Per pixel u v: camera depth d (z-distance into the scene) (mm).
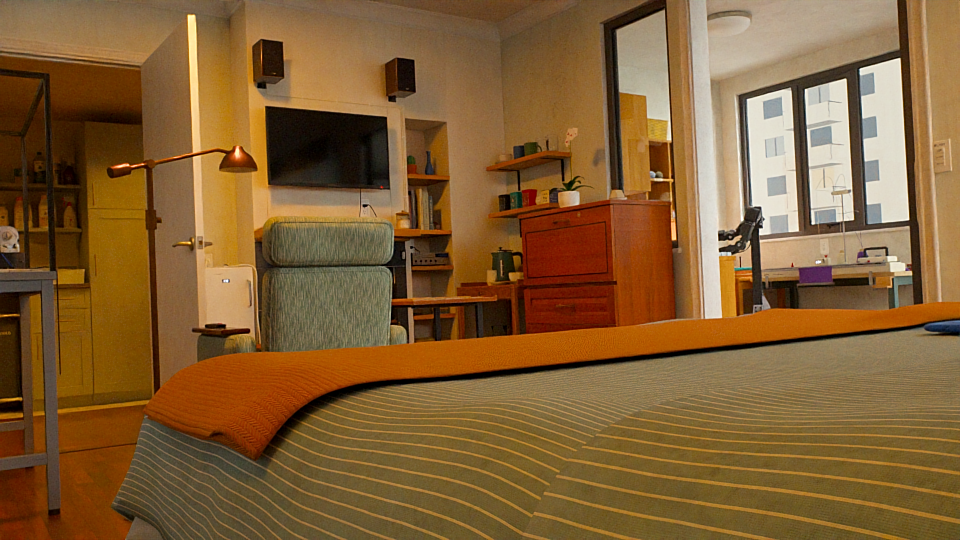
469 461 526
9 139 6306
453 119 5097
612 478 396
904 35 3241
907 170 3244
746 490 332
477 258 5152
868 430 337
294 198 4505
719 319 1877
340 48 4694
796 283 6286
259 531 755
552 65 4876
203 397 1036
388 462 602
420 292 5247
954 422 324
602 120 4520
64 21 4183
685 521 340
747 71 6675
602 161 4529
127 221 6211
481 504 485
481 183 5193
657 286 4012
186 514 1011
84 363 6001
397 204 4855
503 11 4992
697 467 366
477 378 921
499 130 5287
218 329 3181
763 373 850
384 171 4697
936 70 2999
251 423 801
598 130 4550
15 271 2974
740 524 319
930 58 3016
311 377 866
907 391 482
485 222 5197
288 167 4382
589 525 382
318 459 707
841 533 286
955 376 543
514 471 494
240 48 4484
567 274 4144
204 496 942
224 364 1159
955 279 2962
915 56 3053
